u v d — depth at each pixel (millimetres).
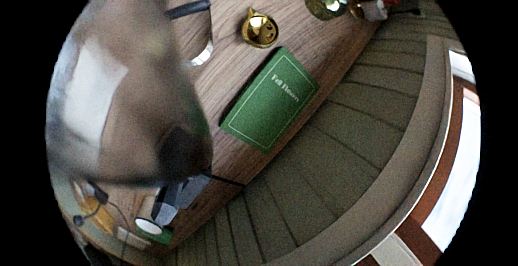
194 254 317
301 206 218
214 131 256
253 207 299
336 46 255
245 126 252
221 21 177
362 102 239
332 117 287
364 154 185
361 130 212
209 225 373
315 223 177
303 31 222
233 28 189
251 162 310
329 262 110
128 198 240
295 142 334
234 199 371
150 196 255
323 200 200
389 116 173
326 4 159
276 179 306
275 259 165
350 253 94
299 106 269
